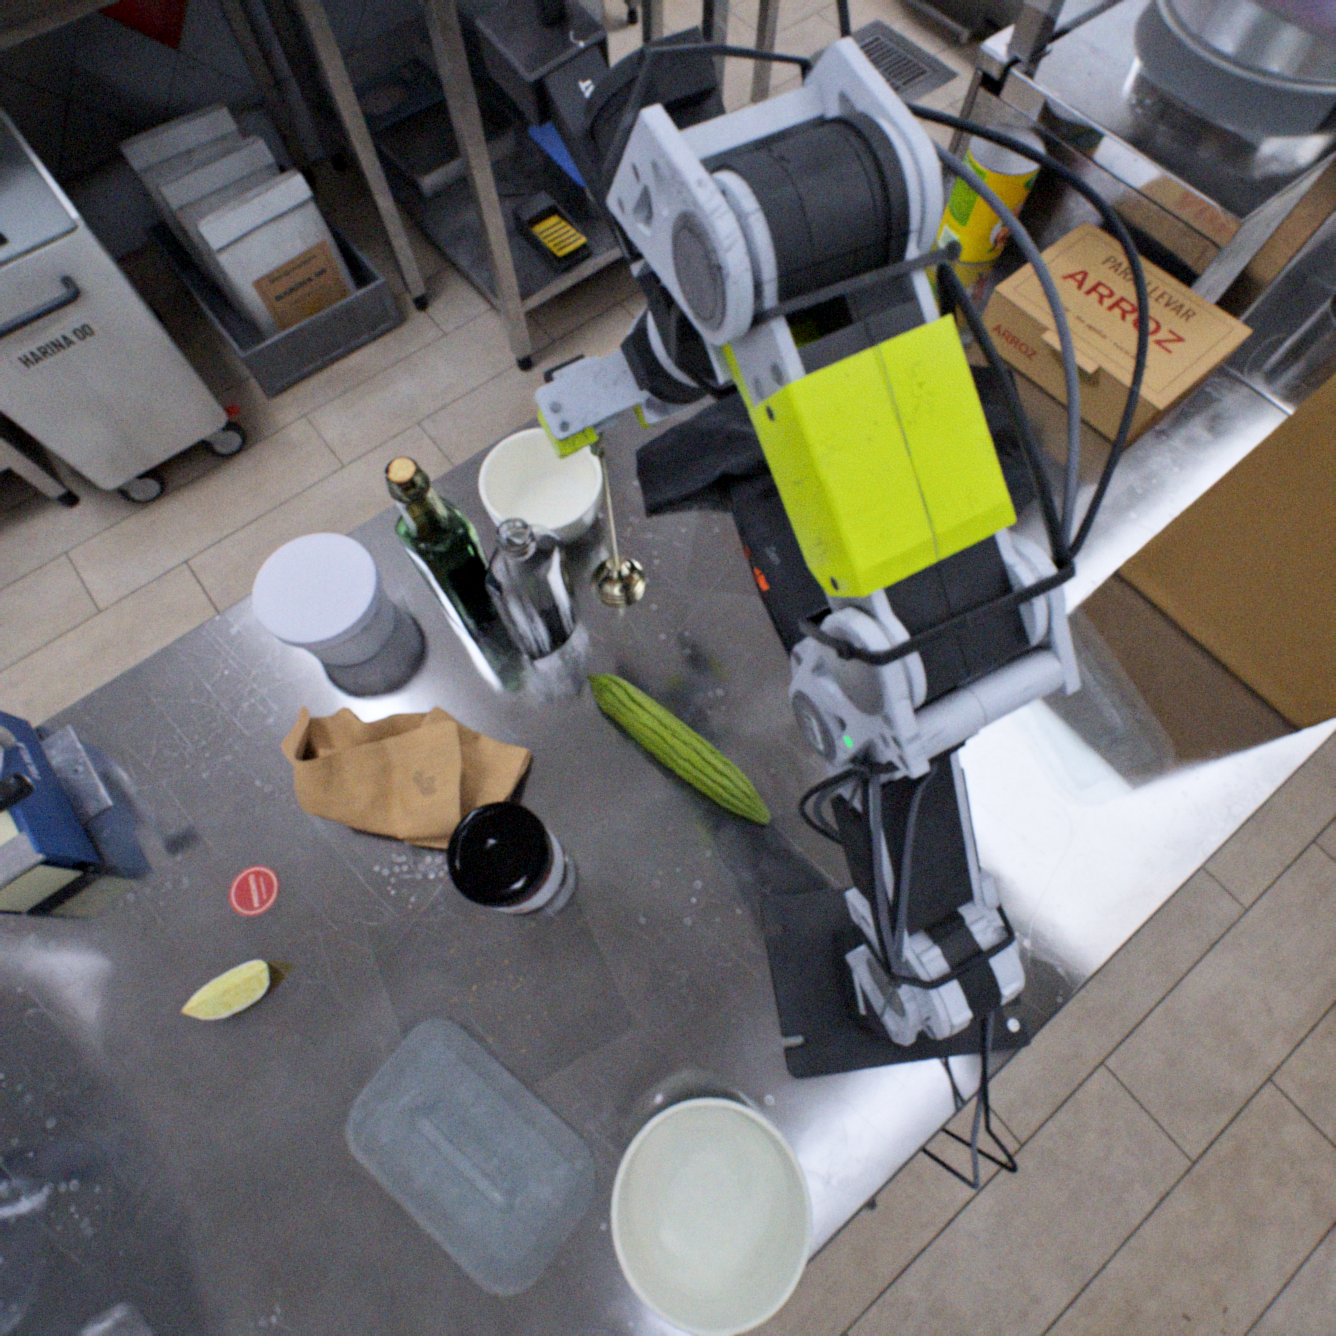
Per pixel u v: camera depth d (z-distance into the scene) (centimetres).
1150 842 60.1
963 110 81.9
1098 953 57.2
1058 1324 119.6
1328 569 53.4
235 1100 54.4
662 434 73.0
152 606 167.9
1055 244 75.6
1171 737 63.2
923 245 25.4
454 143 192.1
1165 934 140.4
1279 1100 130.4
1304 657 58.9
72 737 64.1
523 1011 56.2
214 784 62.8
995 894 42.5
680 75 27.8
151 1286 50.4
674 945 57.8
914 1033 45.3
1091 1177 126.7
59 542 174.3
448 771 58.1
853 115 23.5
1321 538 52.5
